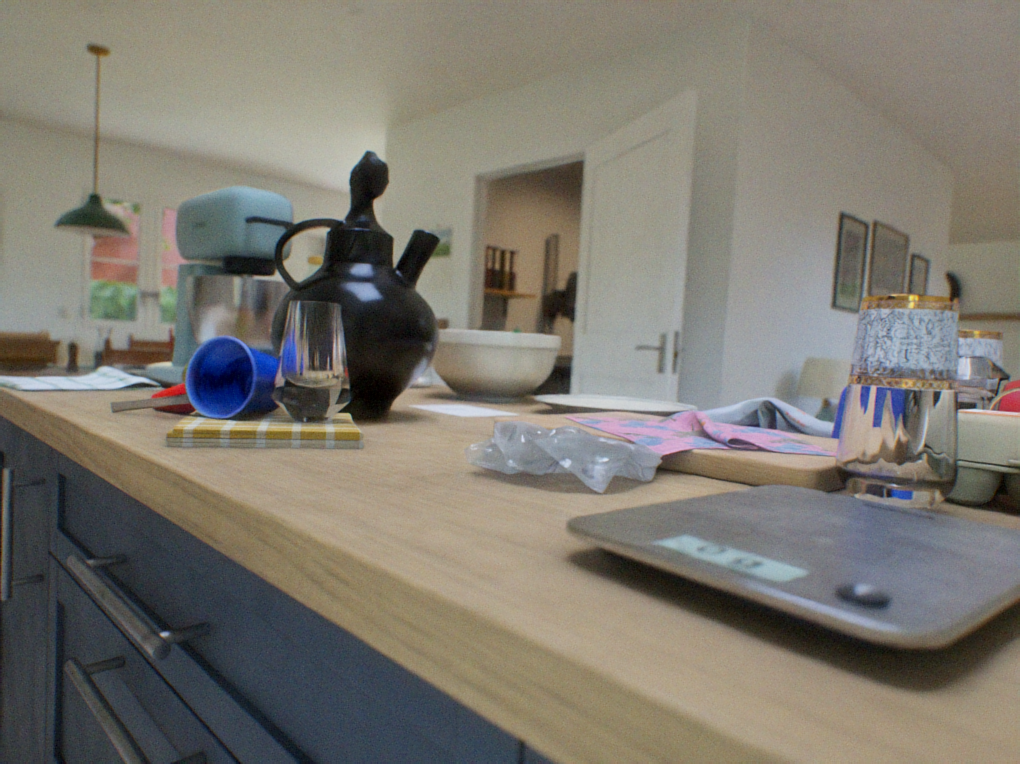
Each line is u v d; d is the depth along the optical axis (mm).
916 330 474
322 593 352
